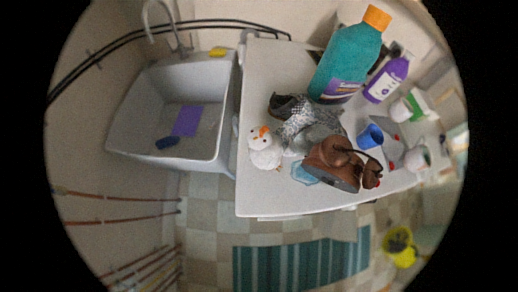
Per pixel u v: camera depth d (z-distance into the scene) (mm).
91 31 196
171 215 924
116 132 430
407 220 939
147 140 659
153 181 775
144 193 661
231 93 650
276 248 921
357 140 306
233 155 1283
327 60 250
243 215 232
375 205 1079
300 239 963
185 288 662
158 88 696
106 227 312
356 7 352
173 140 677
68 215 143
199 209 1040
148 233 605
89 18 156
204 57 592
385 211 1036
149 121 674
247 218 1039
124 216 450
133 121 542
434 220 697
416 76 574
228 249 903
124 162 521
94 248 200
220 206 1070
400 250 583
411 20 266
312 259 864
